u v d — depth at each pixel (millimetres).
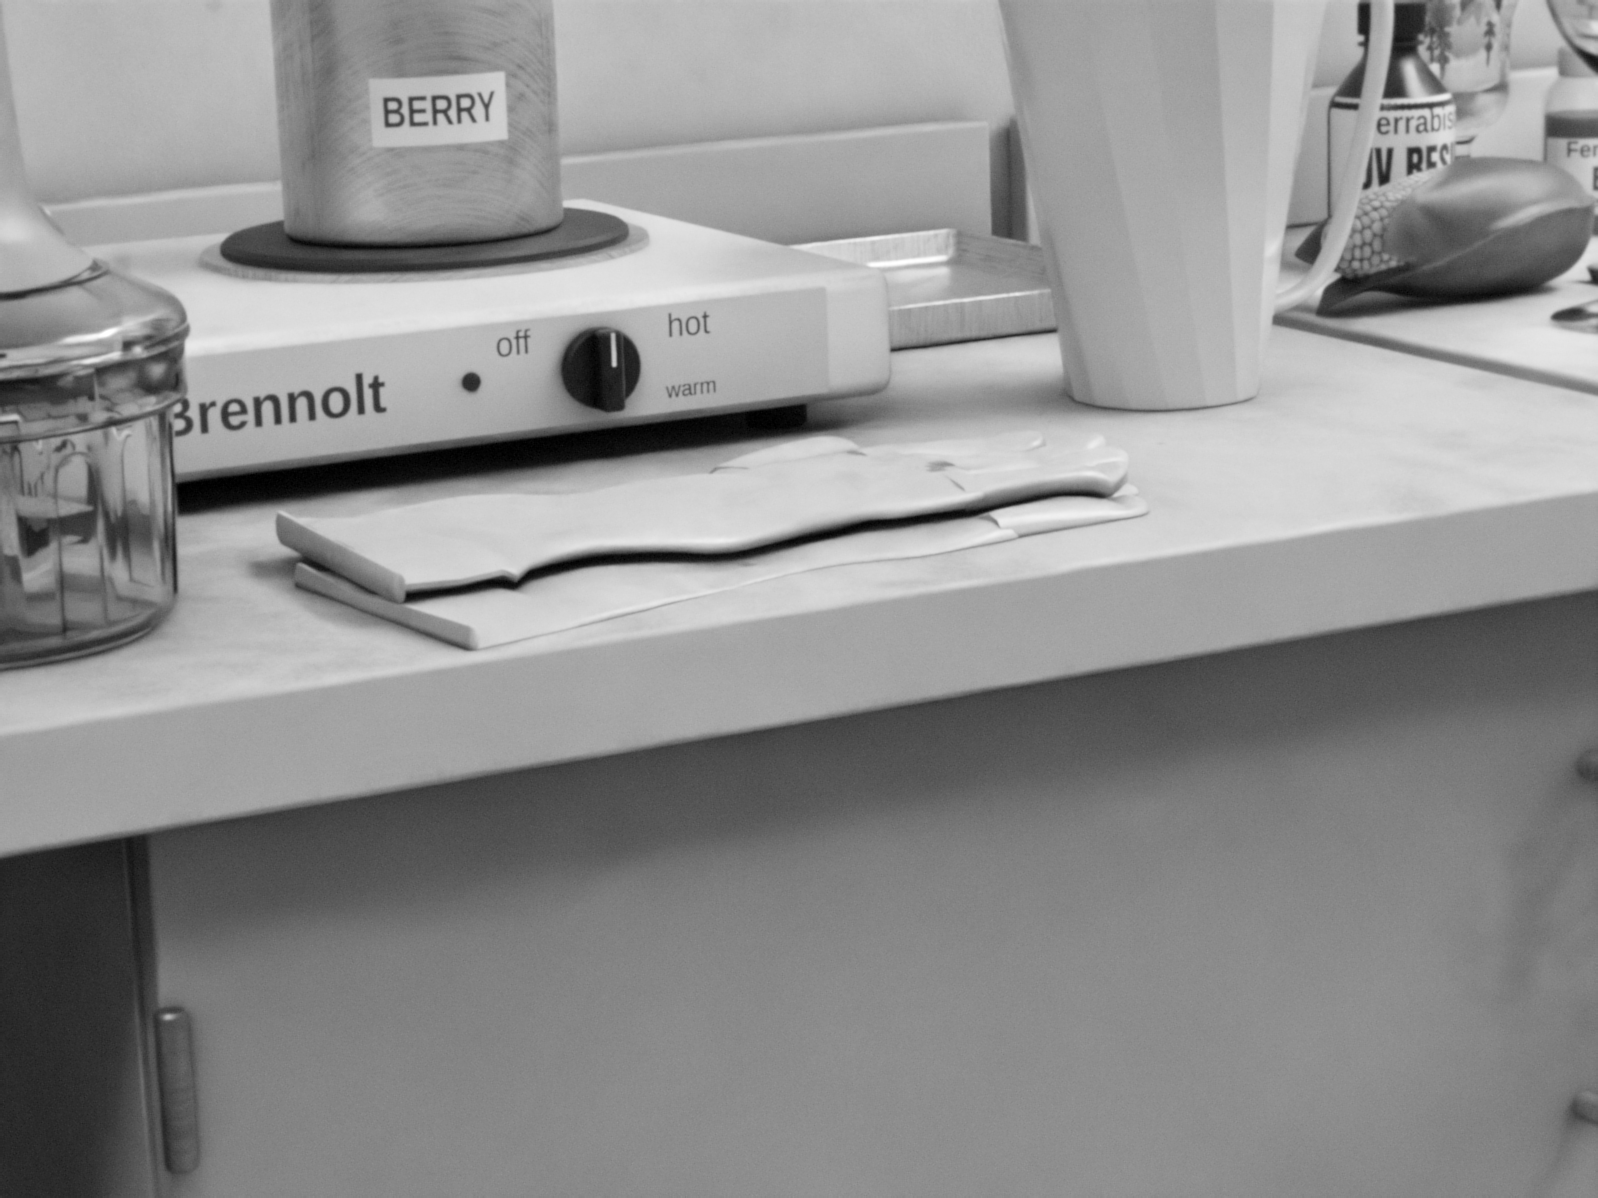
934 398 1473
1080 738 1229
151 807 1050
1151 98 1382
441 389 1326
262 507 1308
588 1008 1163
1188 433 1384
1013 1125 1247
